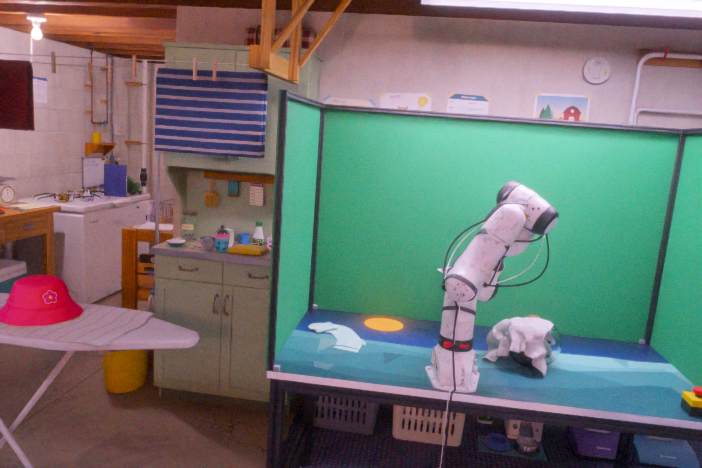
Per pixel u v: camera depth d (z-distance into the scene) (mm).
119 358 3264
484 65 3036
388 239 2532
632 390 1962
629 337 2472
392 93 3129
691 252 2158
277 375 1910
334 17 2305
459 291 1822
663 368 2186
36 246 4649
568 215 2416
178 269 3046
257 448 2854
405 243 2526
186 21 3229
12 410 3035
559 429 3258
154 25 4098
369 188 2504
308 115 2206
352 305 2606
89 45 5456
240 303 3077
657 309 2405
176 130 2607
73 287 4663
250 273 3031
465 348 1920
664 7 2018
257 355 3114
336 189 2523
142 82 6337
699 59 2804
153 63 6586
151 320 1947
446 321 1938
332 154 2499
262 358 3113
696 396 1810
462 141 2419
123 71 6309
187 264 3075
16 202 4482
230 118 2563
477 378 1949
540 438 3089
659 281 2396
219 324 3107
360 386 1879
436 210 2483
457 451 2952
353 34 3107
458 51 3043
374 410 3029
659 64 2892
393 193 2494
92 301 4794
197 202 3388
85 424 2955
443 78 3078
